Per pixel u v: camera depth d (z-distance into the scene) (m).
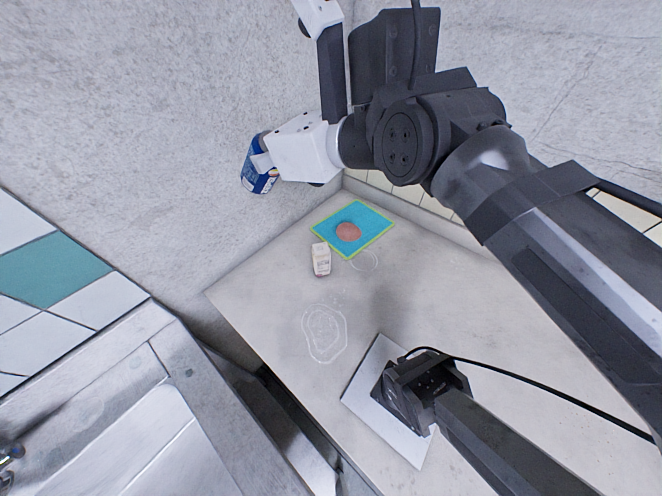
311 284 0.573
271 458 0.362
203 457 0.551
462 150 0.125
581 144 0.387
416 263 0.614
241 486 0.342
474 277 0.583
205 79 0.344
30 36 0.217
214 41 0.329
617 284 0.083
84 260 0.336
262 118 0.451
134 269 0.407
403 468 0.353
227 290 0.564
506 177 0.113
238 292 0.560
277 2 0.366
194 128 0.367
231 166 0.452
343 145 0.228
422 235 0.683
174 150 0.361
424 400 0.267
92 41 0.246
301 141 0.238
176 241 0.443
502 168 0.117
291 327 0.501
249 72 0.388
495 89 0.416
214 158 0.417
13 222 0.264
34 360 0.351
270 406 0.954
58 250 0.307
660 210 0.093
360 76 0.186
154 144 0.336
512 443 0.184
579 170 0.109
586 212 0.101
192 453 0.556
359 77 0.187
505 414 0.397
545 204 0.103
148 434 0.485
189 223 0.445
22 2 0.205
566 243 0.094
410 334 0.489
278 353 0.466
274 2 0.363
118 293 0.400
